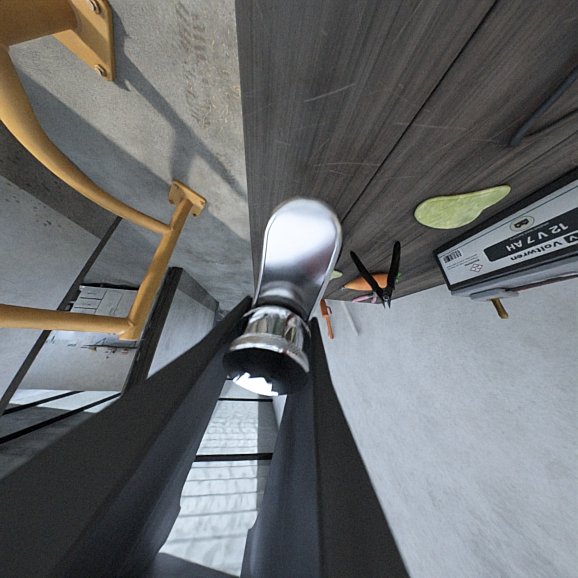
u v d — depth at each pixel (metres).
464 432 0.321
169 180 0.929
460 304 0.357
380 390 0.567
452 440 0.340
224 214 1.190
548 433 0.223
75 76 0.532
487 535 0.267
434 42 0.076
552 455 0.217
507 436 0.263
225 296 3.560
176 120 0.657
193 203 1.060
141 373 1.598
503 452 0.265
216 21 0.432
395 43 0.077
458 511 0.311
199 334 3.026
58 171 0.538
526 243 0.151
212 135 0.709
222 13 0.420
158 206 1.126
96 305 2.791
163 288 2.048
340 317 0.929
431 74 0.086
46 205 0.742
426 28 0.072
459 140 0.114
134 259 1.959
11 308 0.441
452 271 0.223
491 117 0.101
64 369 2.758
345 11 0.070
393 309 0.552
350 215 0.195
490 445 0.281
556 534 0.204
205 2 0.404
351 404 0.727
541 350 0.240
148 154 0.789
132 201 1.084
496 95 0.091
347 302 0.868
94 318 0.587
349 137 0.118
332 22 0.072
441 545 0.329
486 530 0.269
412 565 0.380
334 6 0.068
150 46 0.474
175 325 2.117
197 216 1.177
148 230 1.395
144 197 1.051
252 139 0.122
